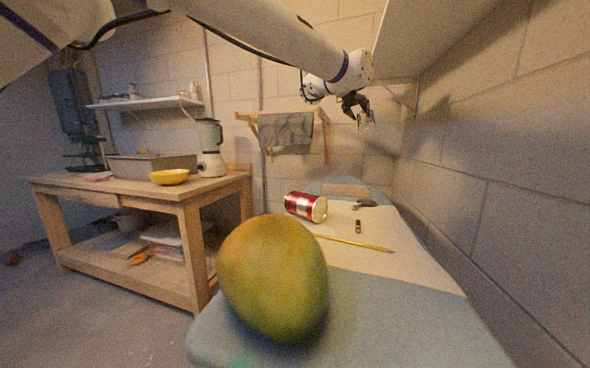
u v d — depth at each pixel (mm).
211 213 1549
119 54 1486
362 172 1098
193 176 1130
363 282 255
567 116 235
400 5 357
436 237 541
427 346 176
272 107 1184
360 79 453
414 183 733
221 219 1529
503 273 314
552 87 254
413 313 209
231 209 1472
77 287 1227
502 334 309
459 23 411
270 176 1297
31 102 1717
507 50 331
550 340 240
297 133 876
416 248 336
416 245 346
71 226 2015
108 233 1564
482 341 180
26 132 1699
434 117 595
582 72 222
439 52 545
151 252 1295
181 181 910
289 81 1115
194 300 915
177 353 844
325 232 395
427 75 667
